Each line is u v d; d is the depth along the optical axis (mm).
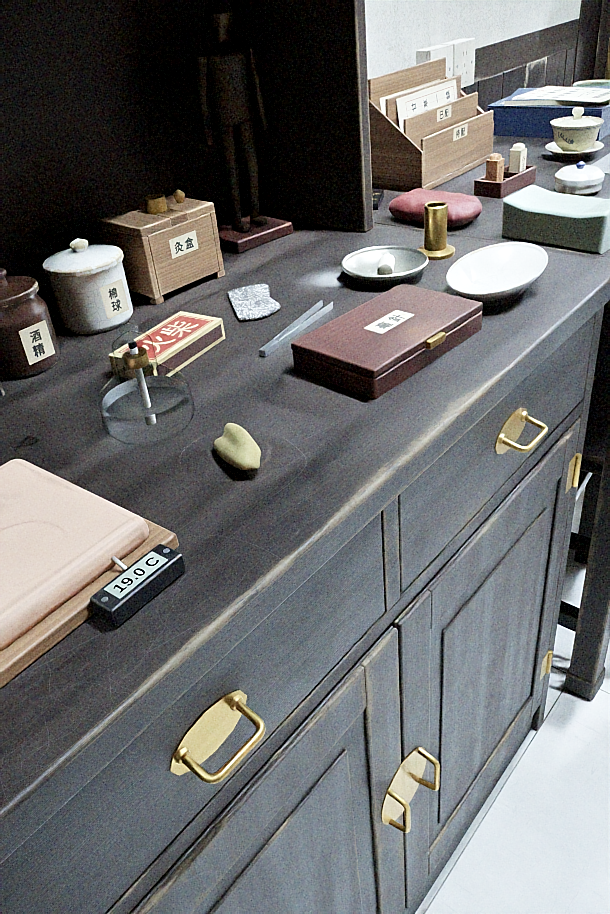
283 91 990
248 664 505
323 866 709
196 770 466
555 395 833
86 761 384
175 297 881
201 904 553
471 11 1530
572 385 870
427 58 1415
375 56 1337
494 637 918
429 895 1094
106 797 430
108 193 959
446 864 1128
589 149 1410
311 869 689
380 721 705
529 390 765
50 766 370
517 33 1700
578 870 1104
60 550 462
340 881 757
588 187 1183
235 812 542
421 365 675
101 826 434
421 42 1430
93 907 452
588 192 1188
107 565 465
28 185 873
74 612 441
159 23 942
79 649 432
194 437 615
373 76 1350
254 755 551
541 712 1281
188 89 1007
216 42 901
